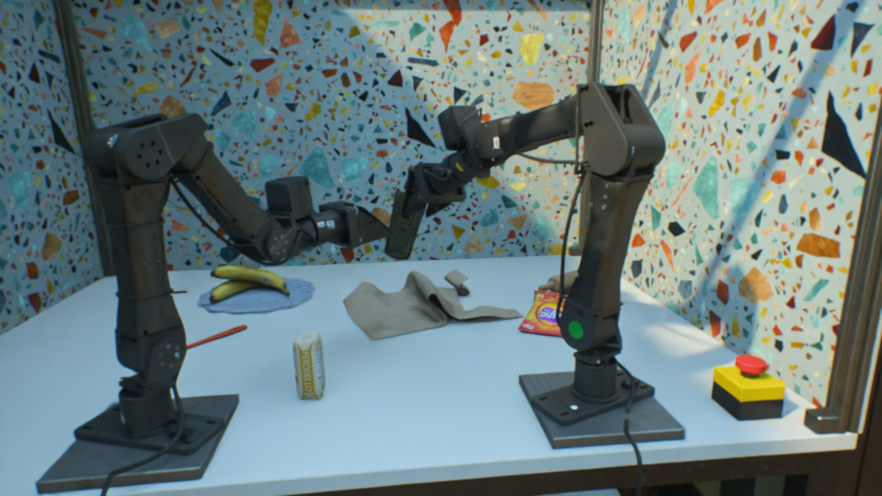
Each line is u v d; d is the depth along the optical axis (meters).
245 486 0.674
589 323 0.770
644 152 0.683
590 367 0.781
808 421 0.770
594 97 0.686
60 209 1.370
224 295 1.315
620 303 0.785
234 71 1.494
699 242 1.116
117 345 0.723
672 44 1.191
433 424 0.791
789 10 0.855
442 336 1.105
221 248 1.607
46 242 1.309
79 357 1.034
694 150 1.122
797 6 0.839
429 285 1.200
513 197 1.671
